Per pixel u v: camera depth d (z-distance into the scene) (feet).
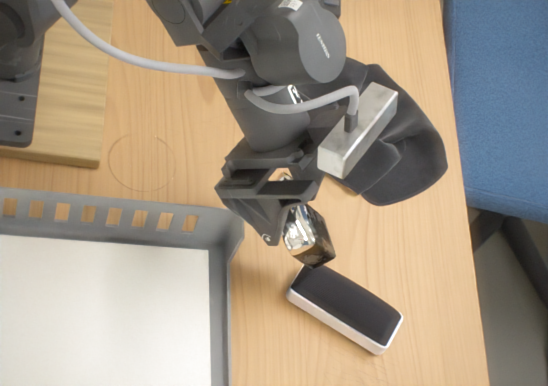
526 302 6.953
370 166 4.096
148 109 4.037
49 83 3.920
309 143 3.276
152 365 3.523
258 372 3.651
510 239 6.743
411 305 3.907
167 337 3.580
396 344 3.820
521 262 6.723
